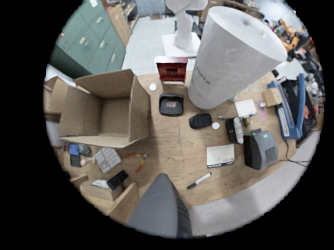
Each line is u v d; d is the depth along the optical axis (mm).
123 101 434
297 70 2223
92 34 683
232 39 113
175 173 343
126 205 183
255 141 321
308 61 2064
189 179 337
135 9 1998
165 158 365
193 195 307
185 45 637
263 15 1976
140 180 314
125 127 391
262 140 315
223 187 325
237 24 123
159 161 357
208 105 386
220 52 147
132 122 223
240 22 130
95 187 203
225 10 149
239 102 488
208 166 362
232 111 468
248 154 352
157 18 2215
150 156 361
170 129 413
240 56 125
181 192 311
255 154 309
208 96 305
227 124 422
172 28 2047
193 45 679
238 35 108
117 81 294
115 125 388
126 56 1608
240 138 340
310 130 522
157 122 419
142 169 335
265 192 241
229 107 475
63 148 275
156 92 471
